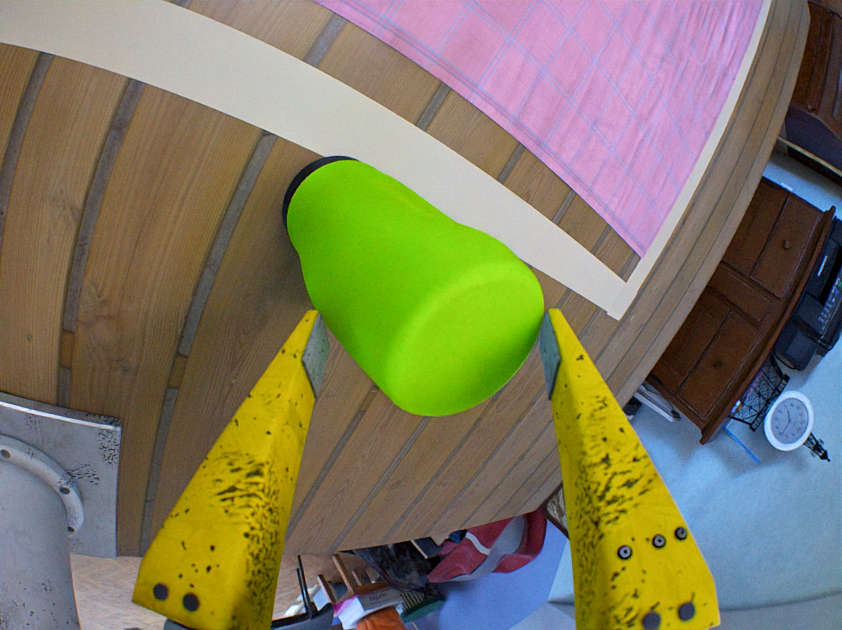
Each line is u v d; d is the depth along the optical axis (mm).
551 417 533
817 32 912
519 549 2062
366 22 177
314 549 429
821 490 1114
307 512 380
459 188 266
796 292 1132
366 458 376
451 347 130
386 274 126
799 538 1122
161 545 79
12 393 165
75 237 157
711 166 426
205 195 188
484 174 270
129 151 154
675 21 267
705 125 372
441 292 116
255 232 214
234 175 191
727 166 452
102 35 113
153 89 144
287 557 2065
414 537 539
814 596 924
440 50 204
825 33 874
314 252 153
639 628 62
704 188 442
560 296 391
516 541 2046
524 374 434
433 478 462
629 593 69
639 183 361
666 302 545
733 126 411
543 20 219
